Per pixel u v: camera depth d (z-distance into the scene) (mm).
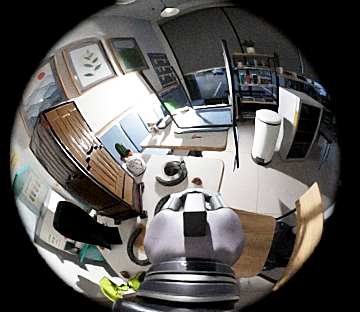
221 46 968
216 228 58
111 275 357
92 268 290
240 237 54
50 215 212
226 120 566
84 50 331
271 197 696
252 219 381
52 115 92
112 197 237
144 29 793
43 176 337
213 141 490
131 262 201
